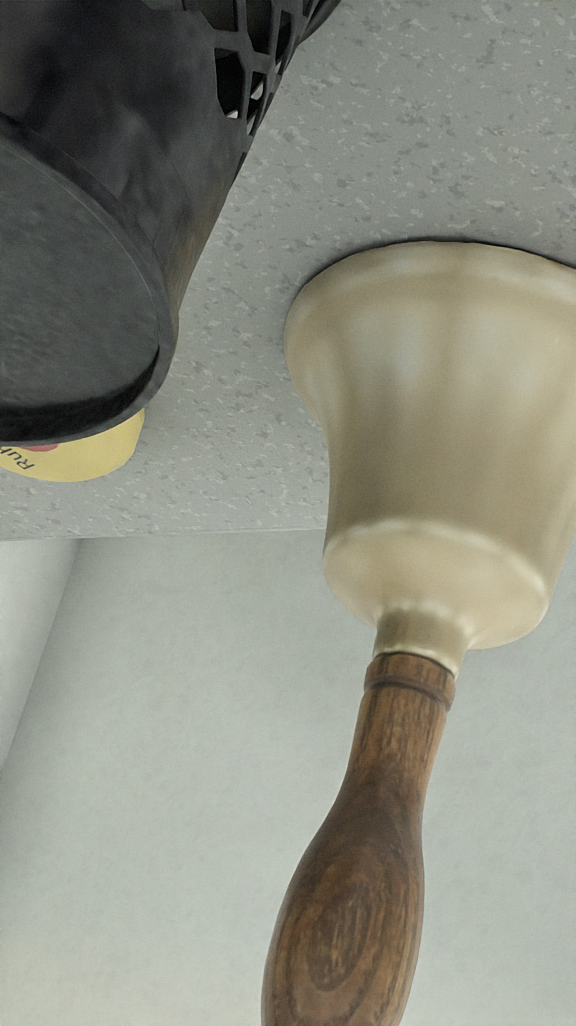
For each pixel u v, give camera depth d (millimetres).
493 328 413
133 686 1100
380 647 410
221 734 1058
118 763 1075
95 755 1084
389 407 418
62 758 1092
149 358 322
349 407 426
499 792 973
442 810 981
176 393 483
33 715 1117
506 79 376
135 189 296
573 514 422
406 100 386
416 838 391
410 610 410
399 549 407
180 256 309
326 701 1043
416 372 416
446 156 396
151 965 999
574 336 415
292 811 1015
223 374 472
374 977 372
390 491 410
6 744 1109
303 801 1016
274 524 520
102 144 291
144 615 1124
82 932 1026
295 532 1112
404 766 396
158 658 1103
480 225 410
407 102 387
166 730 1074
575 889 930
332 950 372
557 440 416
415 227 415
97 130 291
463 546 403
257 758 1041
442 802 983
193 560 1131
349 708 1035
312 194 414
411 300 418
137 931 1013
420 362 416
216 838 1025
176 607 1118
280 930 381
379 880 380
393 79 383
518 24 364
